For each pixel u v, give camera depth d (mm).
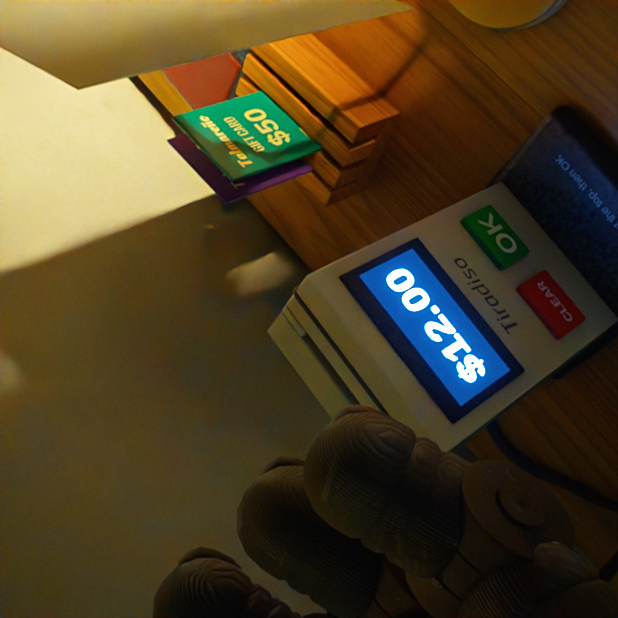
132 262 558
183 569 115
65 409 479
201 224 598
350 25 476
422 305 356
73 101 630
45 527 436
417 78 456
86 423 479
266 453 506
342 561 106
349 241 542
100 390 494
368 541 96
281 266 599
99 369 502
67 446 467
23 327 502
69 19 246
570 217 404
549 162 402
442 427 329
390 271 359
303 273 602
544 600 87
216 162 447
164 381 512
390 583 105
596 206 392
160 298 548
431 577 95
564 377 460
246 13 262
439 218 391
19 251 533
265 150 464
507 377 354
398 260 364
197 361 528
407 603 104
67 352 502
